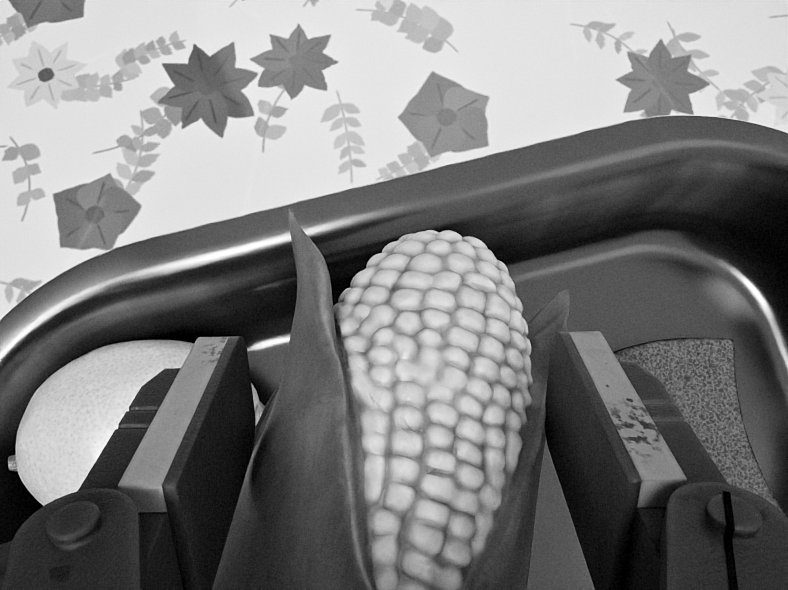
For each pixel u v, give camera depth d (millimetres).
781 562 62
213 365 97
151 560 71
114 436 89
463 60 346
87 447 229
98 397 235
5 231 328
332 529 93
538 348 124
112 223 328
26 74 347
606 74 343
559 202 264
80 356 271
